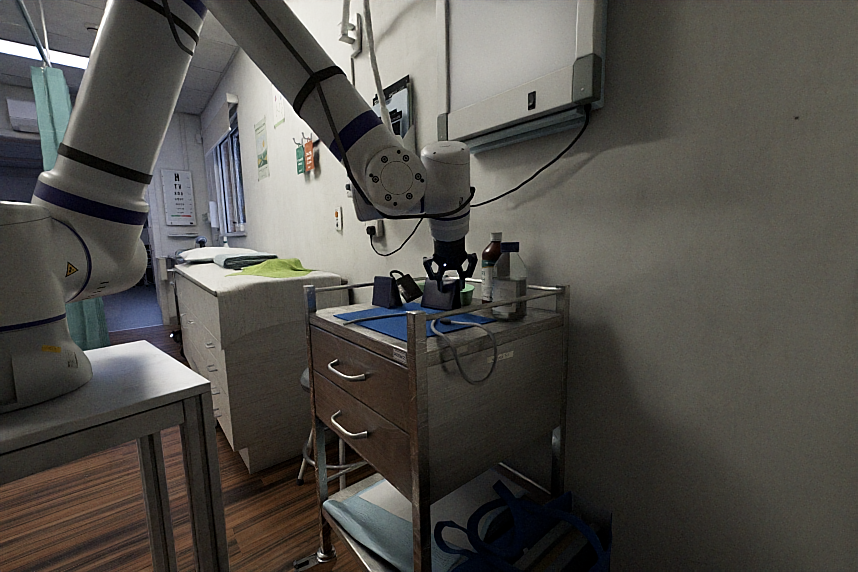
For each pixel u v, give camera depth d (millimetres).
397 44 1395
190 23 667
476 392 721
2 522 1386
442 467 679
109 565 1192
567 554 800
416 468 643
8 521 1390
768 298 650
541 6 812
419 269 1427
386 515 999
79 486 1582
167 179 4431
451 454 691
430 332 743
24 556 1233
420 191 585
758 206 648
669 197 752
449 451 687
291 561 1193
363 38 1571
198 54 3110
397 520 981
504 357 766
